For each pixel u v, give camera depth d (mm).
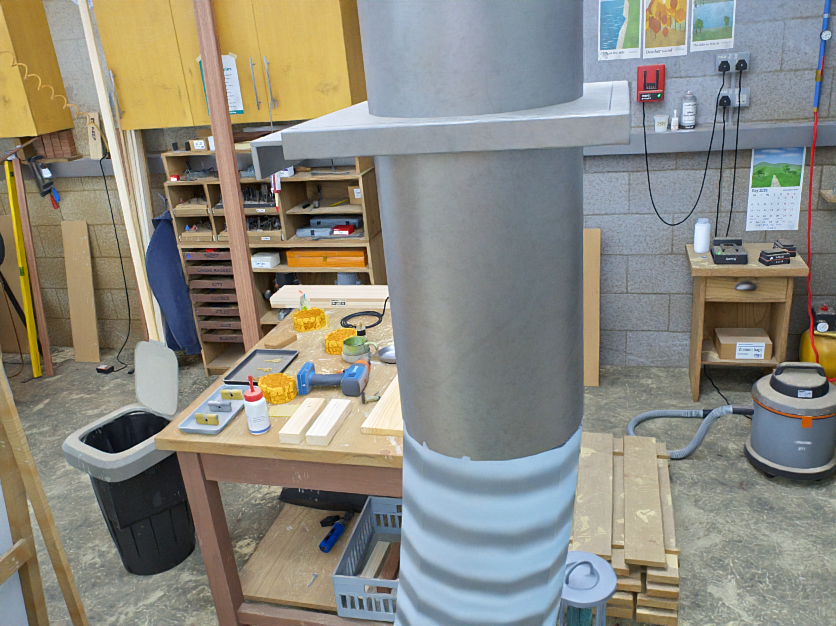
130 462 2535
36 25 4126
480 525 366
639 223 3783
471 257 313
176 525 2794
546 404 347
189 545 2884
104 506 2686
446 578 385
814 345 3414
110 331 4981
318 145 294
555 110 281
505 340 327
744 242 3685
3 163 4512
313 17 3487
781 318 3458
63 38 4220
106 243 4705
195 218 4282
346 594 2187
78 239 4701
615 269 3910
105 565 2883
